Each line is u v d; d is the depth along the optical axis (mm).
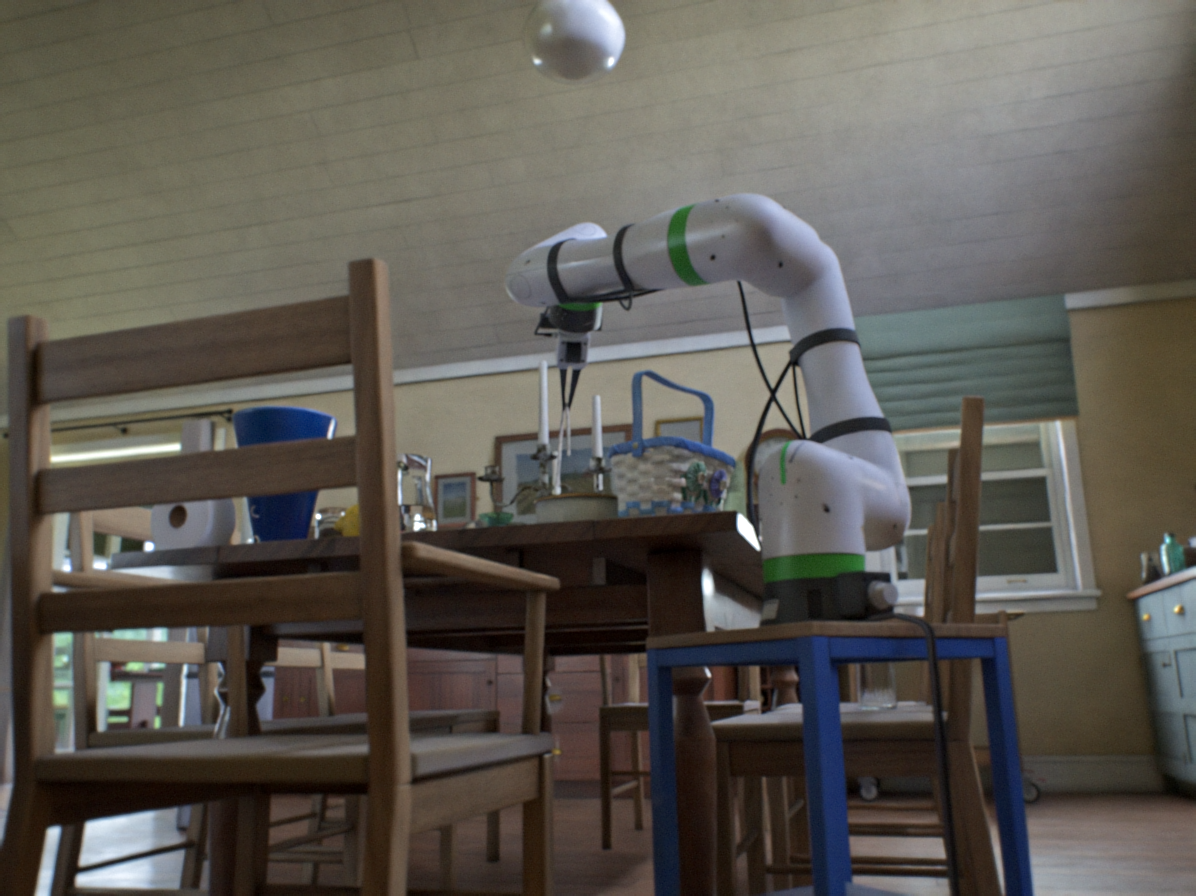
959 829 1844
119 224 5558
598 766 4771
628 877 2797
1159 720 4436
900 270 5107
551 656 3277
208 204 5390
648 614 1563
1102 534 4825
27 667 1140
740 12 4350
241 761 1051
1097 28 4203
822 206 4922
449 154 4998
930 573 2924
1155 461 4829
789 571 1281
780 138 4714
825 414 1503
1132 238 4822
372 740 1007
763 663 1435
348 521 1634
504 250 5341
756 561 1748
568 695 4881
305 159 5125
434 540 1512
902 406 5118
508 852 3278
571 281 1662
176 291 5831
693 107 4667
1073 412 4895
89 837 3879
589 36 2696
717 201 1483
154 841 3727
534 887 1345
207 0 4627
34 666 1143
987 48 4316
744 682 3330
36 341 1184
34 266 5843
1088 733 4666
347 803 2174
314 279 5639
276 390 6219
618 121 4763
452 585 1549
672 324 5523
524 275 1715
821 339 1534
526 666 1372
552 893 1360
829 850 1045
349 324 1059
